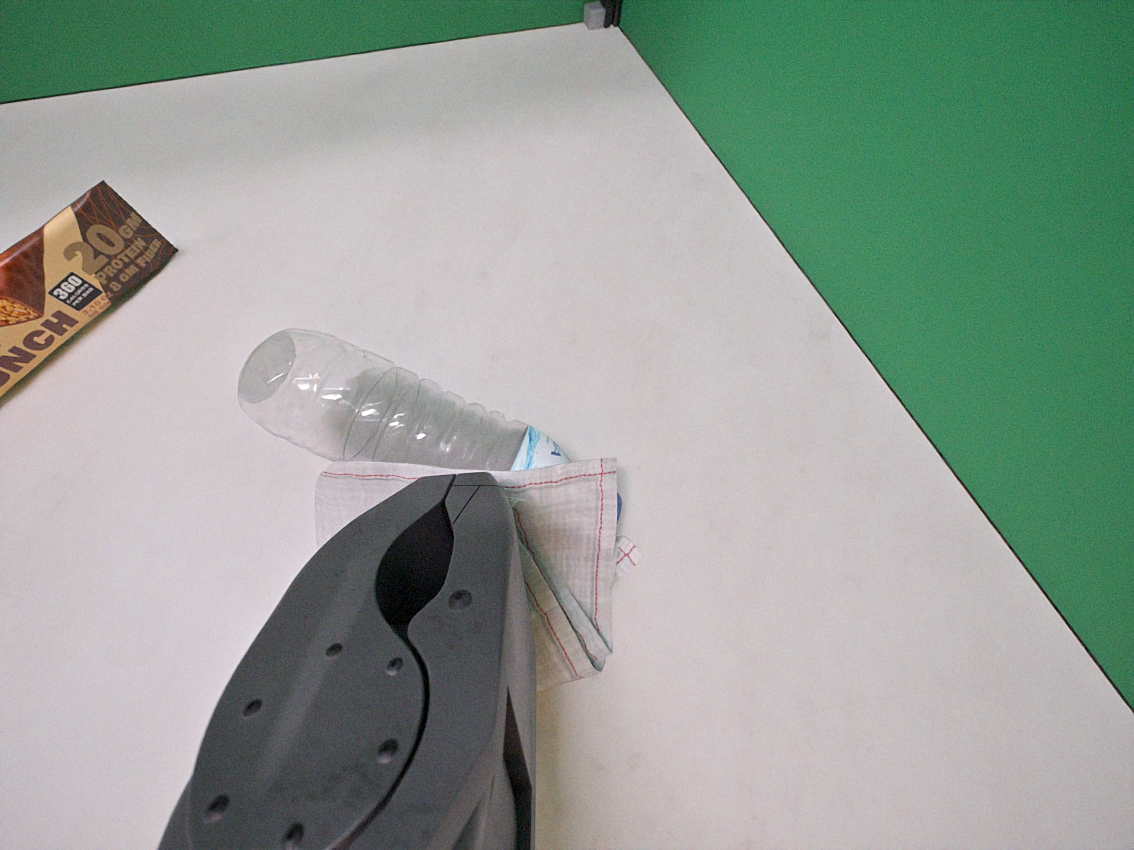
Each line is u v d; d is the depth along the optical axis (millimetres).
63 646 220
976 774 224
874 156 276
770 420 299
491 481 164
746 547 263
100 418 269
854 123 281
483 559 119
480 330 313
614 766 215
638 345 317
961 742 229
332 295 317
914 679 240
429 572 150
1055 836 216
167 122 379
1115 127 181
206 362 289
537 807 207
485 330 314
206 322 301
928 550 270
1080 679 246
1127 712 240
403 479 207
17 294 251
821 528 271
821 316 339
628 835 205
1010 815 218
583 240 355
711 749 221
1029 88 201
